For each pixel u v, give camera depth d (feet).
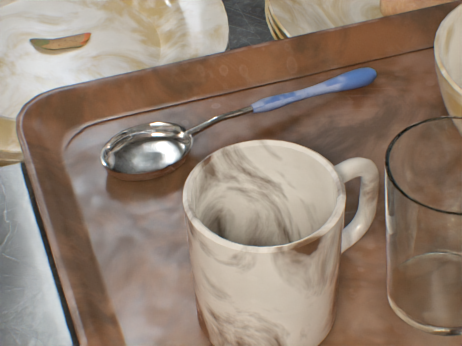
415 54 2.867
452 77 2.652
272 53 2.821
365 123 2.706
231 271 2.092
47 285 2.418
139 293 2.384
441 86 2.526
